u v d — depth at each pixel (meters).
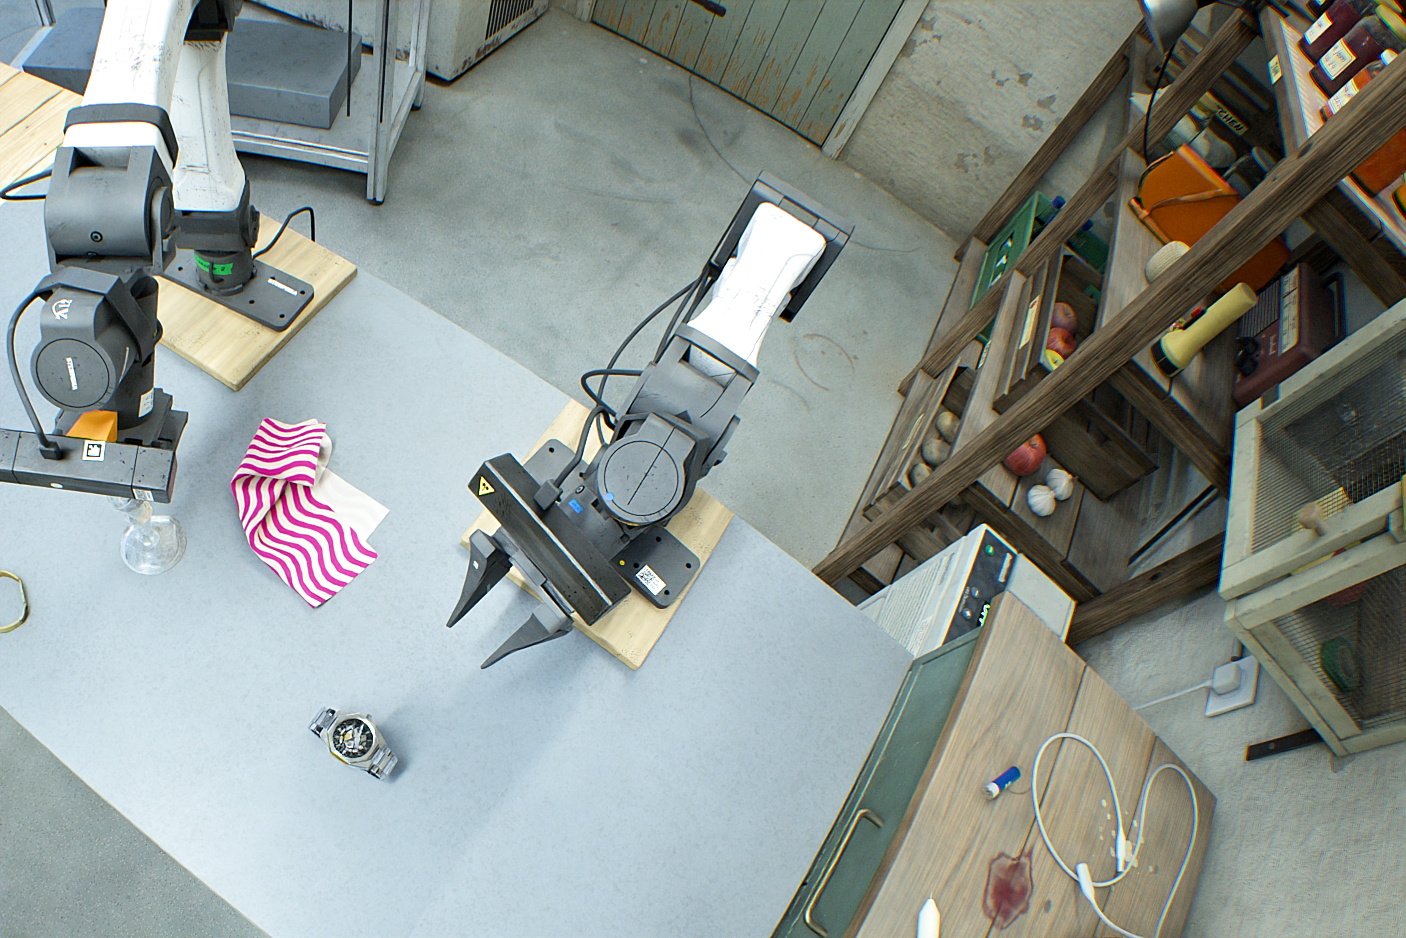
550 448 0.833
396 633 0.801
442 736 0.774
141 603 0.808
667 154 2.024
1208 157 0.964
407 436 0.861
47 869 1.493
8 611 0.805
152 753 0.768
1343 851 0.511
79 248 0.498
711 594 0.816
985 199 1.811
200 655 0.794
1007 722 0.739
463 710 0.781
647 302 1.863
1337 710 0.538
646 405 0.573
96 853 1.503
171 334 0.879
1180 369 0.791
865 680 0.792
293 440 0.845
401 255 1.888
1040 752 0.725
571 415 0.854
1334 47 0.492
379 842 0.747
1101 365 0.830
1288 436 0.581
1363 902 0.462
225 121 0.673
